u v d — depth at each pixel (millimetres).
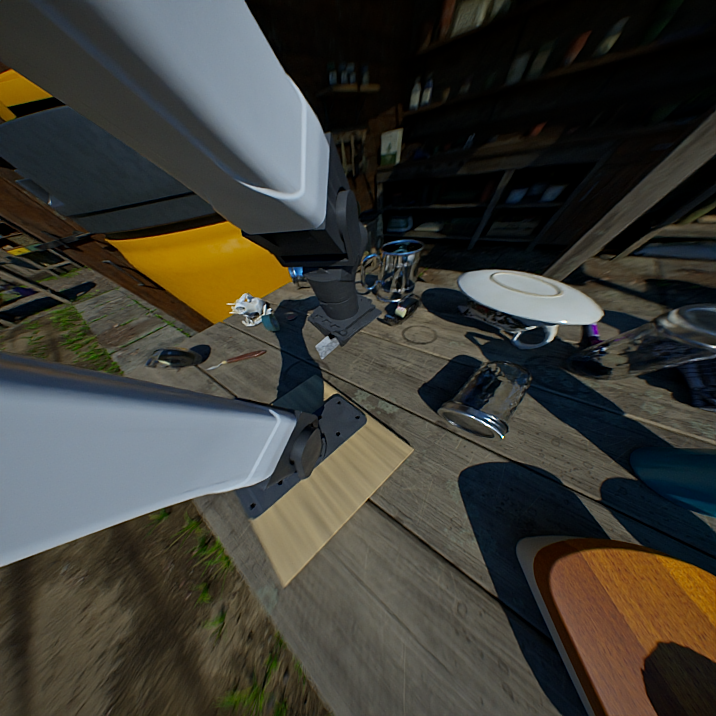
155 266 612
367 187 2017
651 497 180
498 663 136
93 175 386
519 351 312
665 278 1360
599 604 115
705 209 1216
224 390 345
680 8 1024
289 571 172
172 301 1185
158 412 54
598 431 222
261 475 101
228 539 203
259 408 106
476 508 192
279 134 71
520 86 1417
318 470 224
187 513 806
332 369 342
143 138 58
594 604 115
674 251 1466
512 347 320
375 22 1260
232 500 227
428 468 221
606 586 119
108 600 662
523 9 1142
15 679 580
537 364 292
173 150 62
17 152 361
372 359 345
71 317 2401
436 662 140
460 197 1899
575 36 1201
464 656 140
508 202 1734
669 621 108
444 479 212
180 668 551
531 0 1136
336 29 1135
